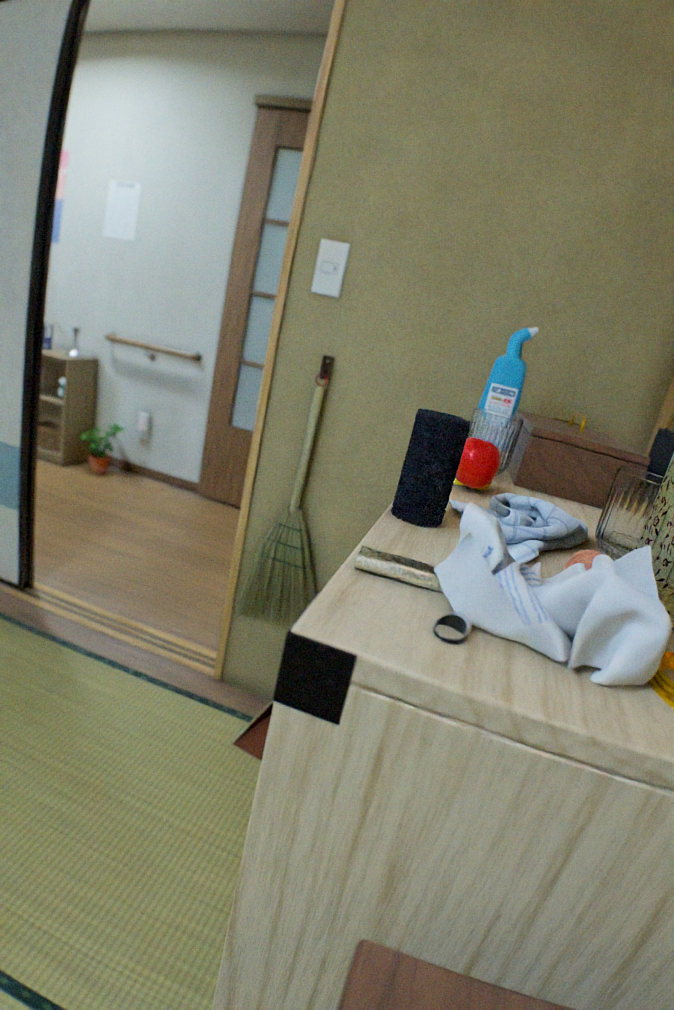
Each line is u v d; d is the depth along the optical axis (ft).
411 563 1.277
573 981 1.038
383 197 3.914
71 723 4.530
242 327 9.291
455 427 1.587
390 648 0.990
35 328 5.252
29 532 5.990
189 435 10.298
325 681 0.982
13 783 3.824
